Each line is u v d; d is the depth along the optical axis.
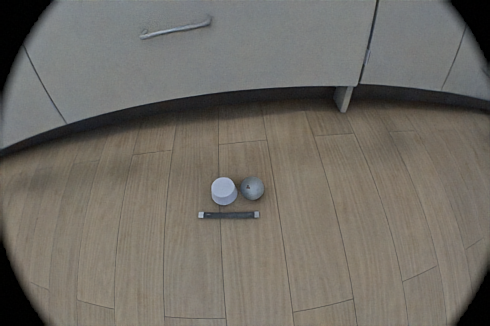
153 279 0.360
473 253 0.318
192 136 0.546
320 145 0.514
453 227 0.368
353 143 0.515
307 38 0.383
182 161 0.505
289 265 0.372
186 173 0.487
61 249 0.380
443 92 0.570
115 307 0.321
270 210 0.433
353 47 0.396
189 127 0.564
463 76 0.420
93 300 0.323
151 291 0.347
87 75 0.377
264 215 0.428
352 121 0.556
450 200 0.407
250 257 0.384
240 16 0.340
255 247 0.394
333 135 0.530
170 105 0.580
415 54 0.393
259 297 0.342
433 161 0.474
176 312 0.327
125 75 0.403
